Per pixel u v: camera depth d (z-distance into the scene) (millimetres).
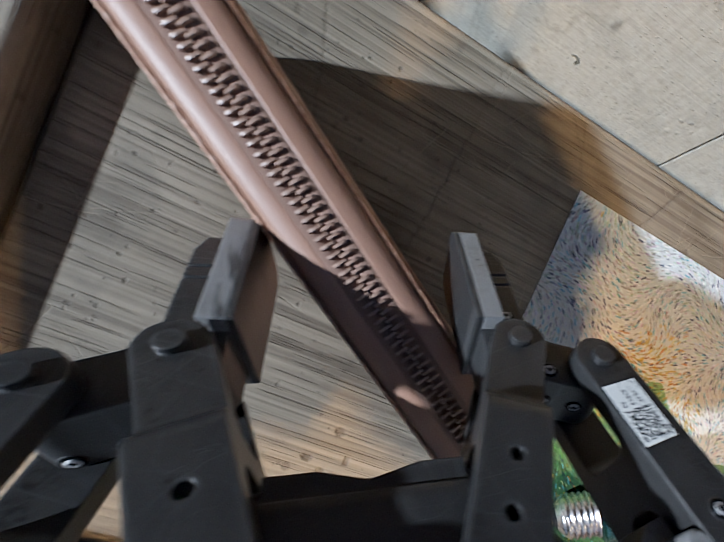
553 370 84
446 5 261
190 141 165
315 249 92
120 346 170
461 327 100
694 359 241
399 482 59
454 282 107
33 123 152
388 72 179
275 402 188
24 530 60
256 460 71
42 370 57
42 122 155
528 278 209
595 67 256
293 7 167
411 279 101
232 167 87
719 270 236
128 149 161
